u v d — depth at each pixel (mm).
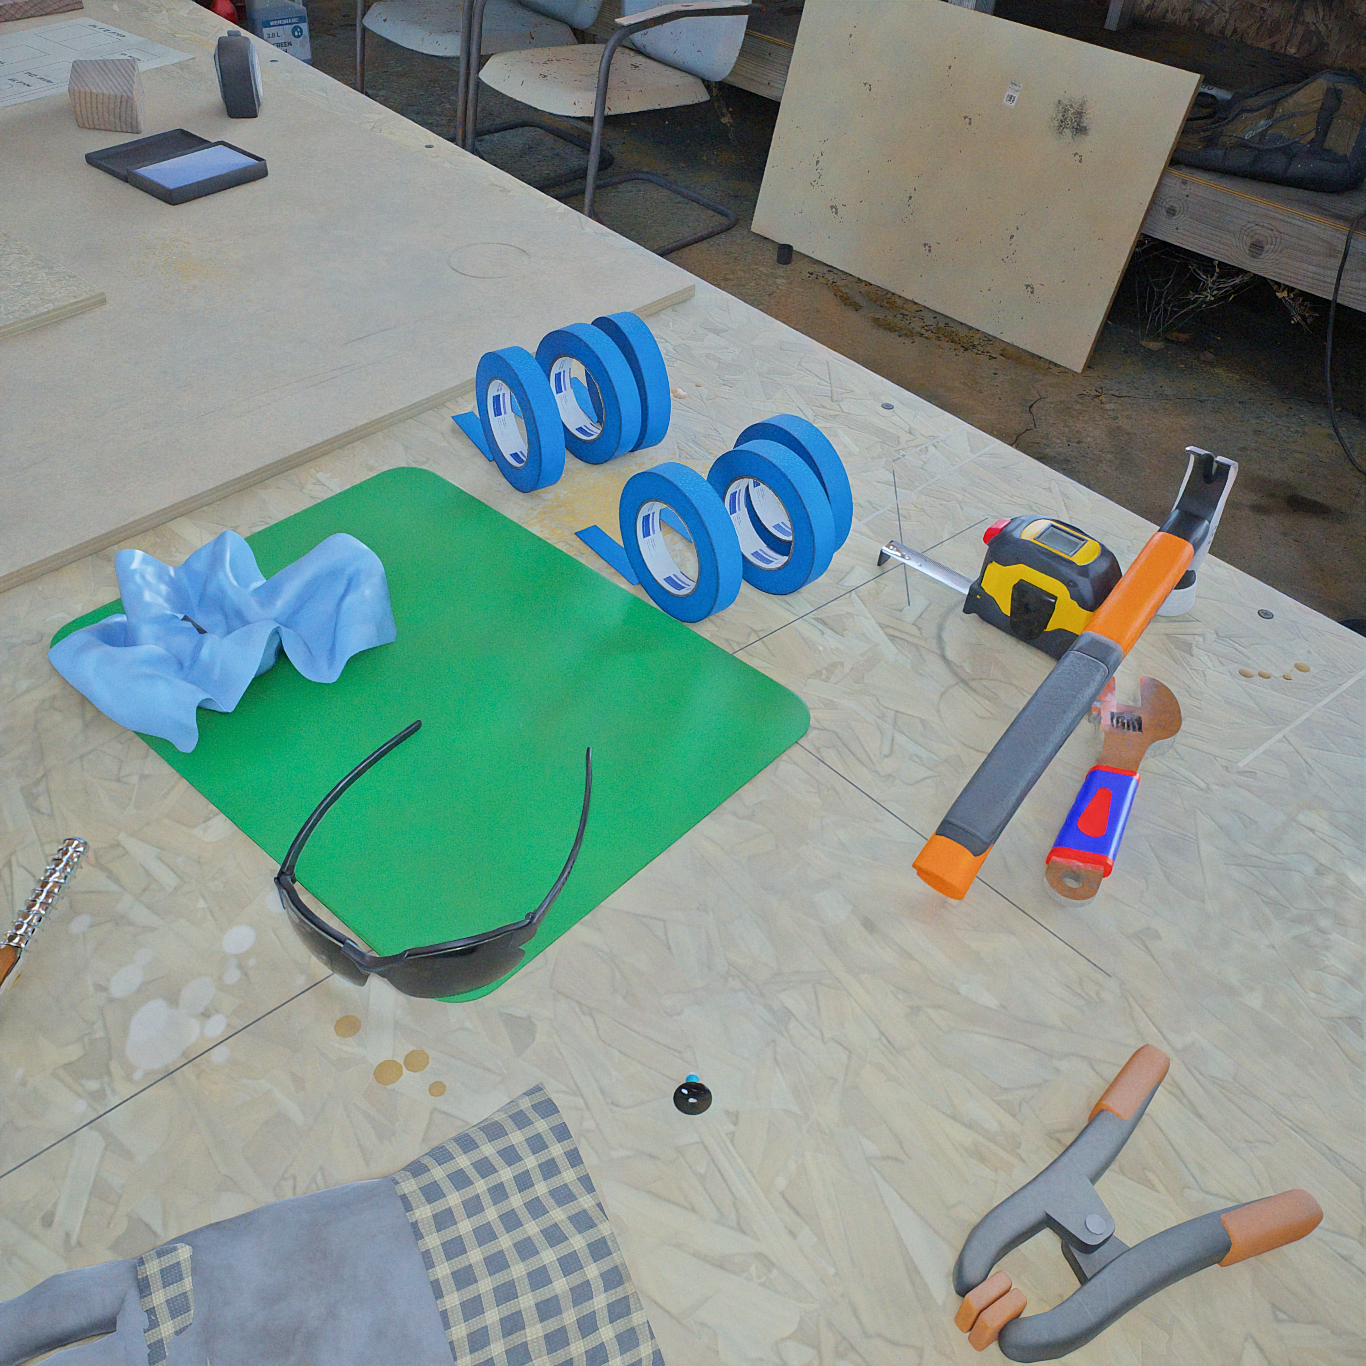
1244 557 2529
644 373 869
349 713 720
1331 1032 598
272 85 1442
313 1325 457
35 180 1217
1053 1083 571
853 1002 598
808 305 3255
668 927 624
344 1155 531
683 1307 493
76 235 1134
